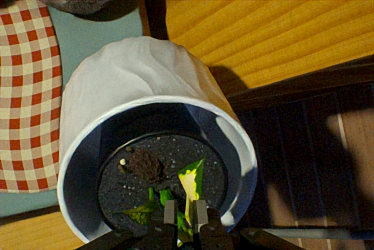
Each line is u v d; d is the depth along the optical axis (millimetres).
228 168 468
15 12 585
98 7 581
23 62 583
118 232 244
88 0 565
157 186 403
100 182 391
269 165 1579
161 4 761
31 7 593
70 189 431
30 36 589
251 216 1701
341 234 1131
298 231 1220
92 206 458
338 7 473
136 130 392
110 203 402
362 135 1247
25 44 586
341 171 1324
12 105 574
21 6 588
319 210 1416
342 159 1315
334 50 485
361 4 450
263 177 1620
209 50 669
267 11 560
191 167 303
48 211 663
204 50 679
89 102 397
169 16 746
